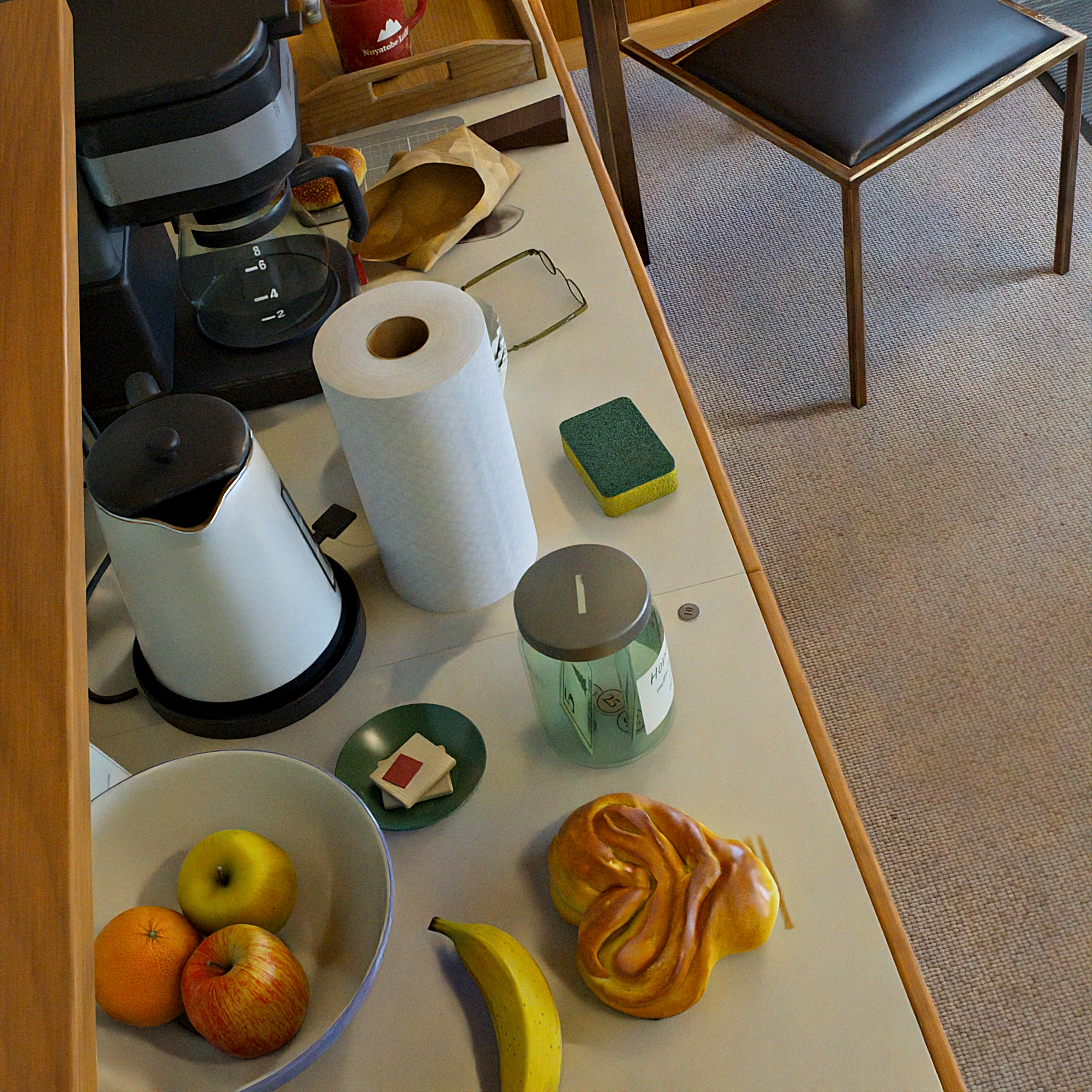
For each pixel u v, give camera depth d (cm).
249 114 135.3
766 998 110.7
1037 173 301.4
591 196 169.1
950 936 209.6
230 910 112.3
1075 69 255.1
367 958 111.7
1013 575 244.2
